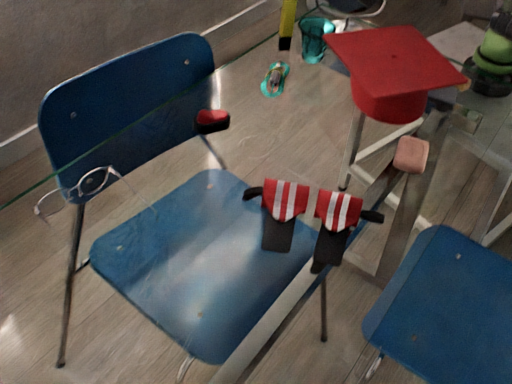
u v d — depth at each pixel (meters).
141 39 2.288
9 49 1.783
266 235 0.971
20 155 1.984
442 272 1.359
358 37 1.333
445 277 1.351
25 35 1.811
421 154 1.175
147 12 2.251
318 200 1.003
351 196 1.016
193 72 1.307
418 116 1.303
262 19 2.992
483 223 1.705
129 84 1.190
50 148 1.060
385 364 1.642
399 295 1.291
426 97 1.305
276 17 3.032
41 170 1.970
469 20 2.810
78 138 1.113
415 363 1.162
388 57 1.287
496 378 1.176
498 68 1.751
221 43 2.755
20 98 1.899
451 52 1.967
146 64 1.211
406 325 1.230
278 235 0.974
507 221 1.973
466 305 1.306
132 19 2.195
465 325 1.266
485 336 1.253
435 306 1.286
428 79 1.246
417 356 1.177
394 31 1.383
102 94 1.142
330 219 0.992
